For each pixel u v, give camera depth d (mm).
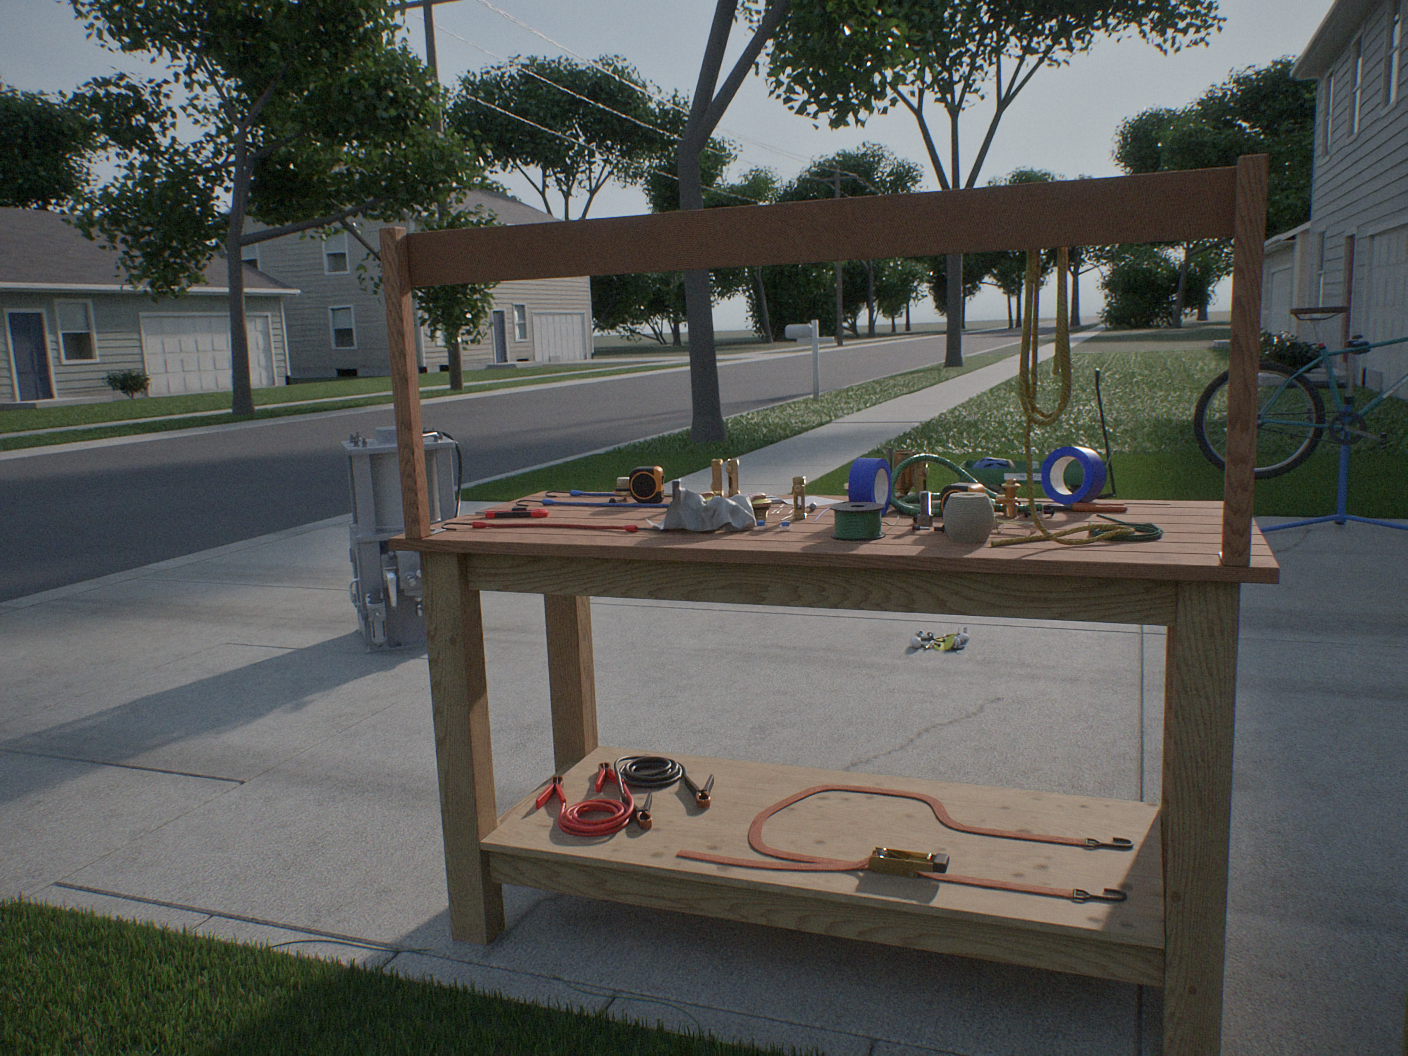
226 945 2427
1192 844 1856
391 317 2189
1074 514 2235
